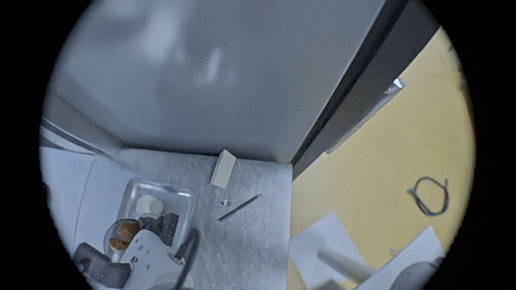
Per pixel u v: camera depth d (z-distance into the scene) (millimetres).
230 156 504
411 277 423
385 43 169
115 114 379
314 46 186
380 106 324
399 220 1349
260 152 525
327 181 1462
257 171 516
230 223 470
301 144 444
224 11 159
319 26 164
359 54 201
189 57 216
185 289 142
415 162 1511
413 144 1570
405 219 1350
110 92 299
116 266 170
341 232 1319
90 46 200
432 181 1450
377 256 1263
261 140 440
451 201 1382
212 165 522
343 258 936
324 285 88
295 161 616
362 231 1329
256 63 217
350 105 275
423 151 1546
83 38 187
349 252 1269
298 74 227
